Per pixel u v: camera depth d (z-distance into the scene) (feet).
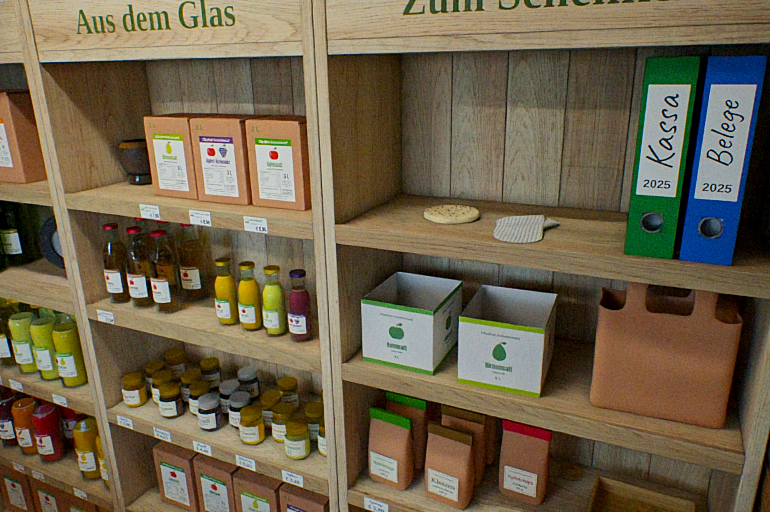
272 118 4.457
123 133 5.598
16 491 7.589
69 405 6.062
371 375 4.208
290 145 4.277
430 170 4.736
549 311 4.280
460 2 3.199
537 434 4.372
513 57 4.203
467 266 4.840
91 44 4.477
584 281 4.450
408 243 3.761
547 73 4.134
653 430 3.485
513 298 4.360
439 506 4.477
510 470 4.457
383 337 4.229
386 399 4.908
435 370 4.178
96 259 5.497
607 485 4.532
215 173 4.634
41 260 6.779
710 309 3.326
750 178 3.782
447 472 4.394
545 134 4.261
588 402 3.779
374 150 4.364
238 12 3.828
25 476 7.390
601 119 4.068
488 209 4.330
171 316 5.202
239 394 5.505
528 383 3.839
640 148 3.104
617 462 4.764
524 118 4.293
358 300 4.426
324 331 4.279
